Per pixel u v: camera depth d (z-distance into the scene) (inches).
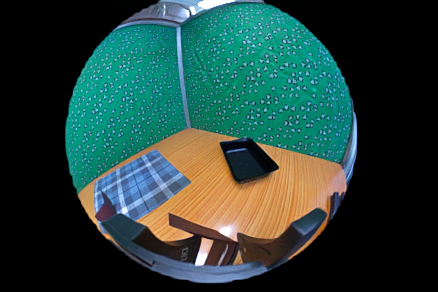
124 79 11.67
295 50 6.78
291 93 10.61
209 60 15.97
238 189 9.52
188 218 6.93
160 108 19.93
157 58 15.27
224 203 8.23
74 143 4.56
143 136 18.03
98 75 6.64
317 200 4.94
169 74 19.09
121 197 7.69
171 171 12.61
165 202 8.38
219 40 12.70
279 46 8.05
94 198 5.28
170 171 12.61
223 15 8.76
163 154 16.69
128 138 15.34
